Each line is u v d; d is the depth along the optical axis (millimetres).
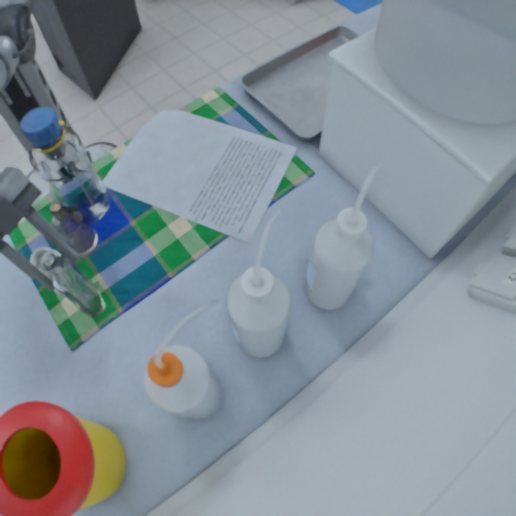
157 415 560
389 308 619
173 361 393
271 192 713
